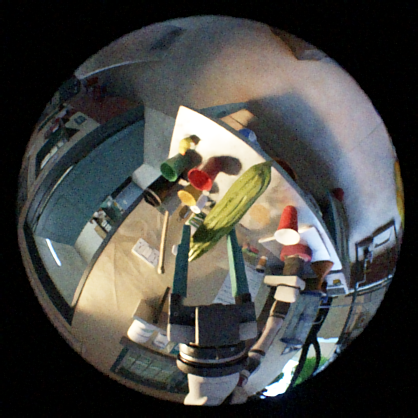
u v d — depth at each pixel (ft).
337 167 1.955
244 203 0.415
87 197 3.467
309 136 1.992
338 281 1.475
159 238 2.029
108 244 1.597
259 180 0.369
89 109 2.150
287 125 2.151
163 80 2.209
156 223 2.102
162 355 0.964
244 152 0.982
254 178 0.375
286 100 1.644
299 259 1.355
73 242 3.272
